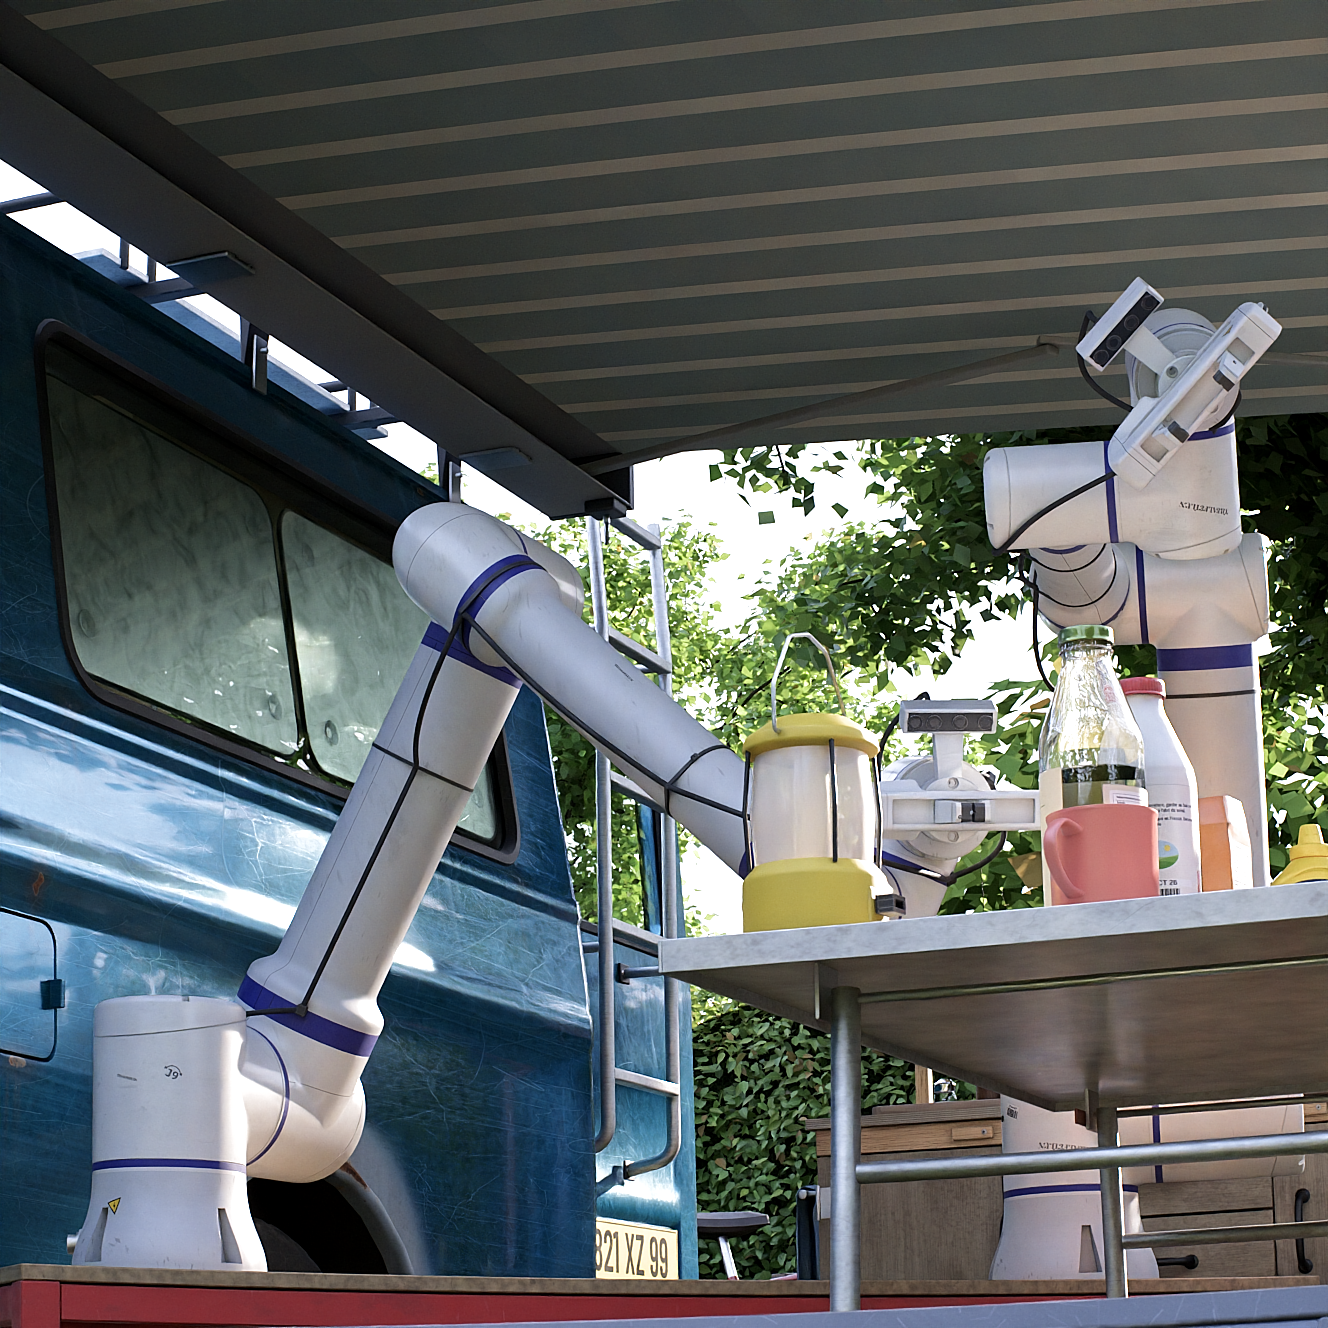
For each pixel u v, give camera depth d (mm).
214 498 4350
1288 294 4409
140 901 3824
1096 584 3335
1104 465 2999
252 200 4288
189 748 4026
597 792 5431
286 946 3294
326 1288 2967
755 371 4886
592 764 31119
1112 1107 3125
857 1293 2213
